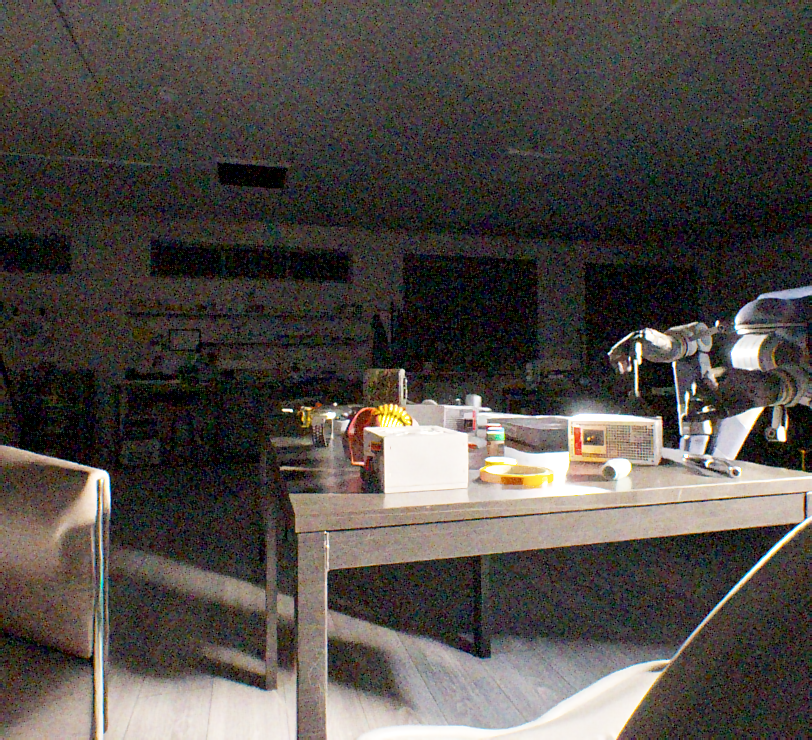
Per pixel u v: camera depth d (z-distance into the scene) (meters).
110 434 5.945
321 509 0.570
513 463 0.797
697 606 2.102
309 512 0.558
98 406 5.922
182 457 6.078
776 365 1.082
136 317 6.043
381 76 3.299
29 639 0.906
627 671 0.723
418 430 0.724
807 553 0.190
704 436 1.103
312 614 0.553
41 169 4.725
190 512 3.622
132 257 6.049
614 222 6.559
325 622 0.556
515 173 4.828
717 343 8.018
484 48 3.024
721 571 2.468
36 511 0.907
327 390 2.387
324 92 3.480
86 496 0.893
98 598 0.897
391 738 0.600
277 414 1.961
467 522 0.600
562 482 0.699
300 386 3.042
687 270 7.919
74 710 0.866
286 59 3.112
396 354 6.361
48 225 5.848
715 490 0.681
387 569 2.531
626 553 2.724
